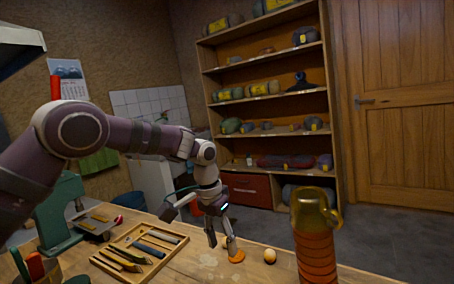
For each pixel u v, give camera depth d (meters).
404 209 1.921
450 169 1.742
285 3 1.755
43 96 1.674
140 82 2.402
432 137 1.755
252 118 2.498
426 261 1.395
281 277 0.438
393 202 1.986
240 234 1.964
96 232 0.643
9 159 0.181
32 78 1.627
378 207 2.002
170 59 2.792
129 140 0.257
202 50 2.343
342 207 1.958
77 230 0.732
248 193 2.320
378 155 1.983
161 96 2.627
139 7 2.442
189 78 2.872
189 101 2.963
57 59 1.758
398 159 1.909
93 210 0.902
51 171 0.198
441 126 1.711
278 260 0.481
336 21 1.846
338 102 1.991
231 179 2.401
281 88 2.238
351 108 1.994
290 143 2.321
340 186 1.915
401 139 1.865
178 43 2.837
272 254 0.473
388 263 1.423
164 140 0.295
